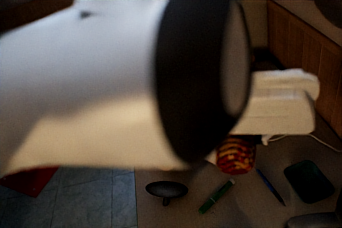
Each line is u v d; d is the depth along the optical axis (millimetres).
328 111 787
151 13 106
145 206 727
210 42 108
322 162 705
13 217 1735
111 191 1751
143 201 741
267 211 639
